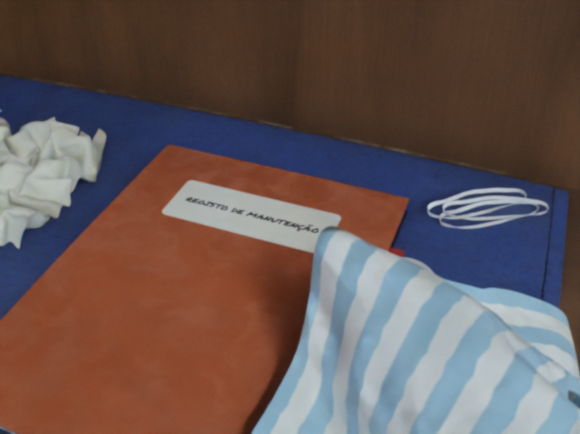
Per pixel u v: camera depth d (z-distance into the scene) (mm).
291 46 613
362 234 513
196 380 401
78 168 572
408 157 625
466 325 316
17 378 397
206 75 665
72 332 429
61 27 695
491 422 292
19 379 396
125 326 435
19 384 393
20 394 387
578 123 553
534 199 576
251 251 496
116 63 696
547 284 491
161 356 416
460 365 307
